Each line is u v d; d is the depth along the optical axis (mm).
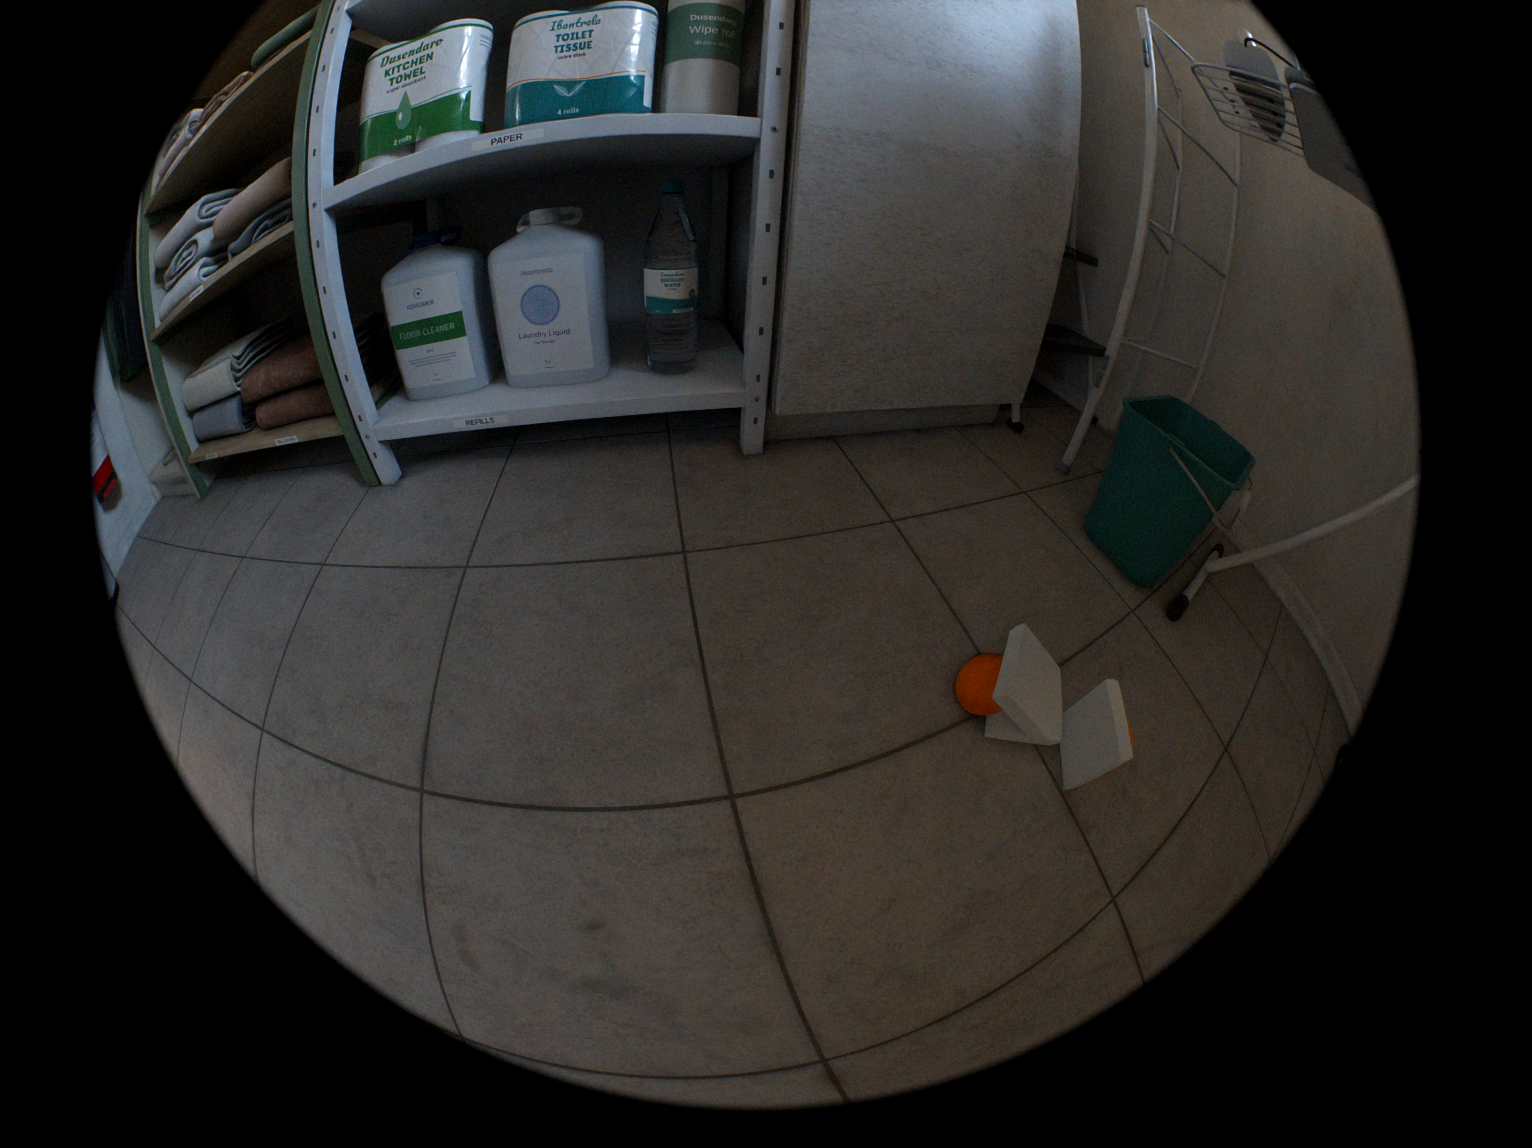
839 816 241
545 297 534
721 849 214
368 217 431
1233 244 365
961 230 525
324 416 477
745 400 635
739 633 405
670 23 351
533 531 501
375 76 215
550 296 535
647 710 321
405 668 291
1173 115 383
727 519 555
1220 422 528
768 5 314
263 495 426
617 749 283
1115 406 864
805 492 614
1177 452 349
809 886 186
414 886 98
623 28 318
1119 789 194
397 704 253
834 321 569
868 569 488
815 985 99
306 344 449
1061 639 378
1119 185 666
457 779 214
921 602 443
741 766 282
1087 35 474
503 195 710
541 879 160
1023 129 435
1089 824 175
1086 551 505
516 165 479
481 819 190
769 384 656
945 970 90
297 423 450
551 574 444
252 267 312
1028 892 137
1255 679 204
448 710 270
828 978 105
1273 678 179
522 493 563
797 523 556
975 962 88
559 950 103
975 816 222
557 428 728
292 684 198
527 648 355
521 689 314
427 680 289
